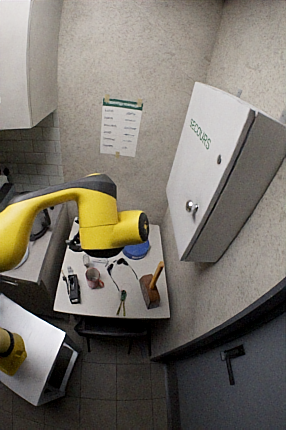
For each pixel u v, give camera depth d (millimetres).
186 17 525
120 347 1353
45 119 824
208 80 702
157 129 915
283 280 304
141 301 956
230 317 470
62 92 746
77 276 986
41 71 526
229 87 538
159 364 1294
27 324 749
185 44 618
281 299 369
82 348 1284
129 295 969
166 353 958
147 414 979
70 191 362
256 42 344
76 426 809
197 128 500
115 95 785
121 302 920
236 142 310
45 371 620
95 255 384
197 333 650
